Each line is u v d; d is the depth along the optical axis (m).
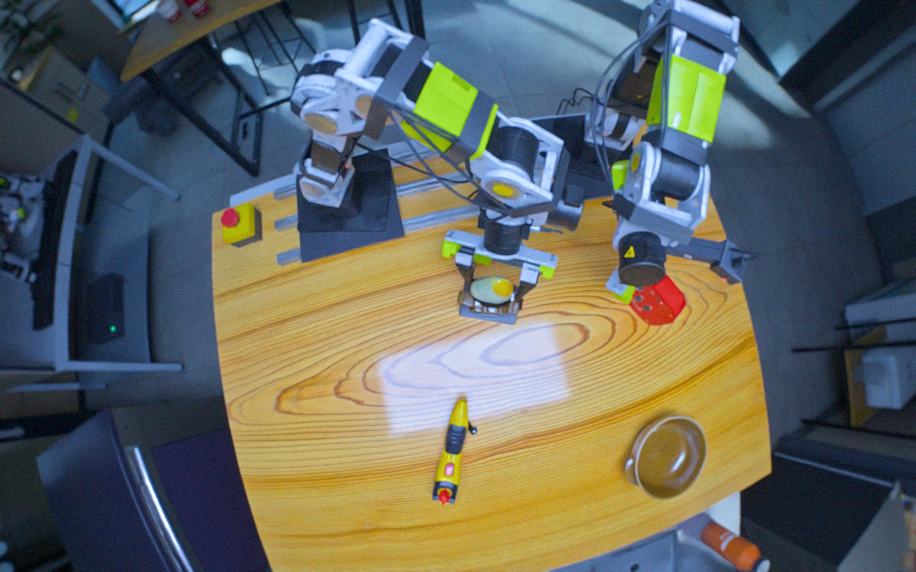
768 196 1.466
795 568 0.688
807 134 1.533
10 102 0.533
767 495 1.016
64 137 0.838
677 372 0.538
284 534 0.523
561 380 0.550
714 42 0.199
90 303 1.219
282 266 0.608
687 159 0.264
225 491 0.826
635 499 0.505
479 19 1.752
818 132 1.535
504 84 1.640
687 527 0.589
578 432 0.533
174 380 1.463
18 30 0.861
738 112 1.571
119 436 0.561
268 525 0.527
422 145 0.638
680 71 0.228
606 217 0.592
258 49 1.832
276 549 0.518
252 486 0.541
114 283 1.257
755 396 0.517
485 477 0.529
